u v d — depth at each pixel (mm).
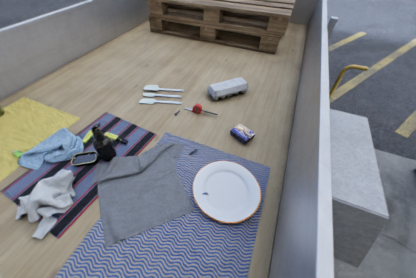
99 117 1084
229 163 861
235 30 1613
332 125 926
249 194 770
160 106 1156
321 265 352
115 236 665
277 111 1131
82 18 1498
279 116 1102
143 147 942
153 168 861
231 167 850
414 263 1142
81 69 1439
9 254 639
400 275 1103
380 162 1623
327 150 531
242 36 1872
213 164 857
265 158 905
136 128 1028
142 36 1859
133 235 676
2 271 608
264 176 840
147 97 1214
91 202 756
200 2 1615
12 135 992
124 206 746
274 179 832
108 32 1753
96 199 768
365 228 664
